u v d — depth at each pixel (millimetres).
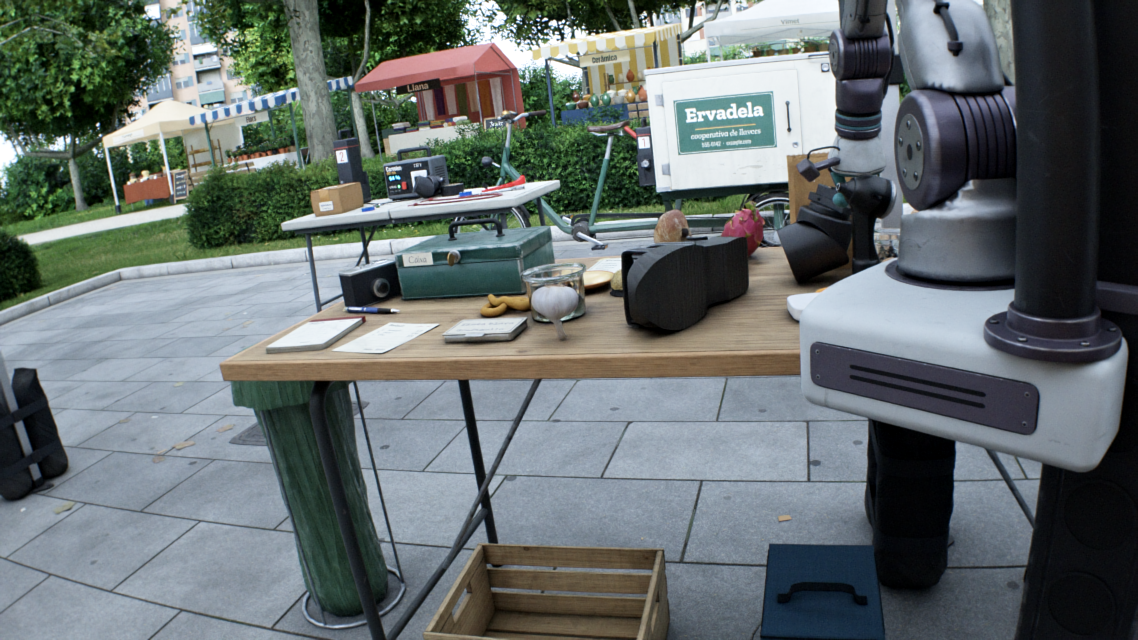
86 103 26871
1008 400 433
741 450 2212
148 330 4951
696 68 3817
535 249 1324
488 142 7093
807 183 1158
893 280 598
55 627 1612
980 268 543
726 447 2244
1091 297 397
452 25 26116
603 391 2817
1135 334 417
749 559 1678
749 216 1286
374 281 1347
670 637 1456
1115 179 413
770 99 3754
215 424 2950
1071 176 375
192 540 2028
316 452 1498
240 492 2311
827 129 3735
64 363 4345
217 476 2448
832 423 2304
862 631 1104
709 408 2543
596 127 4491
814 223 1072
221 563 1895
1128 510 443
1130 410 430
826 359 539
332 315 1309
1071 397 401
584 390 2851
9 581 1823
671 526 1860
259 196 7823
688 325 983
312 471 1513
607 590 1498
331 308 1367
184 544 2008
